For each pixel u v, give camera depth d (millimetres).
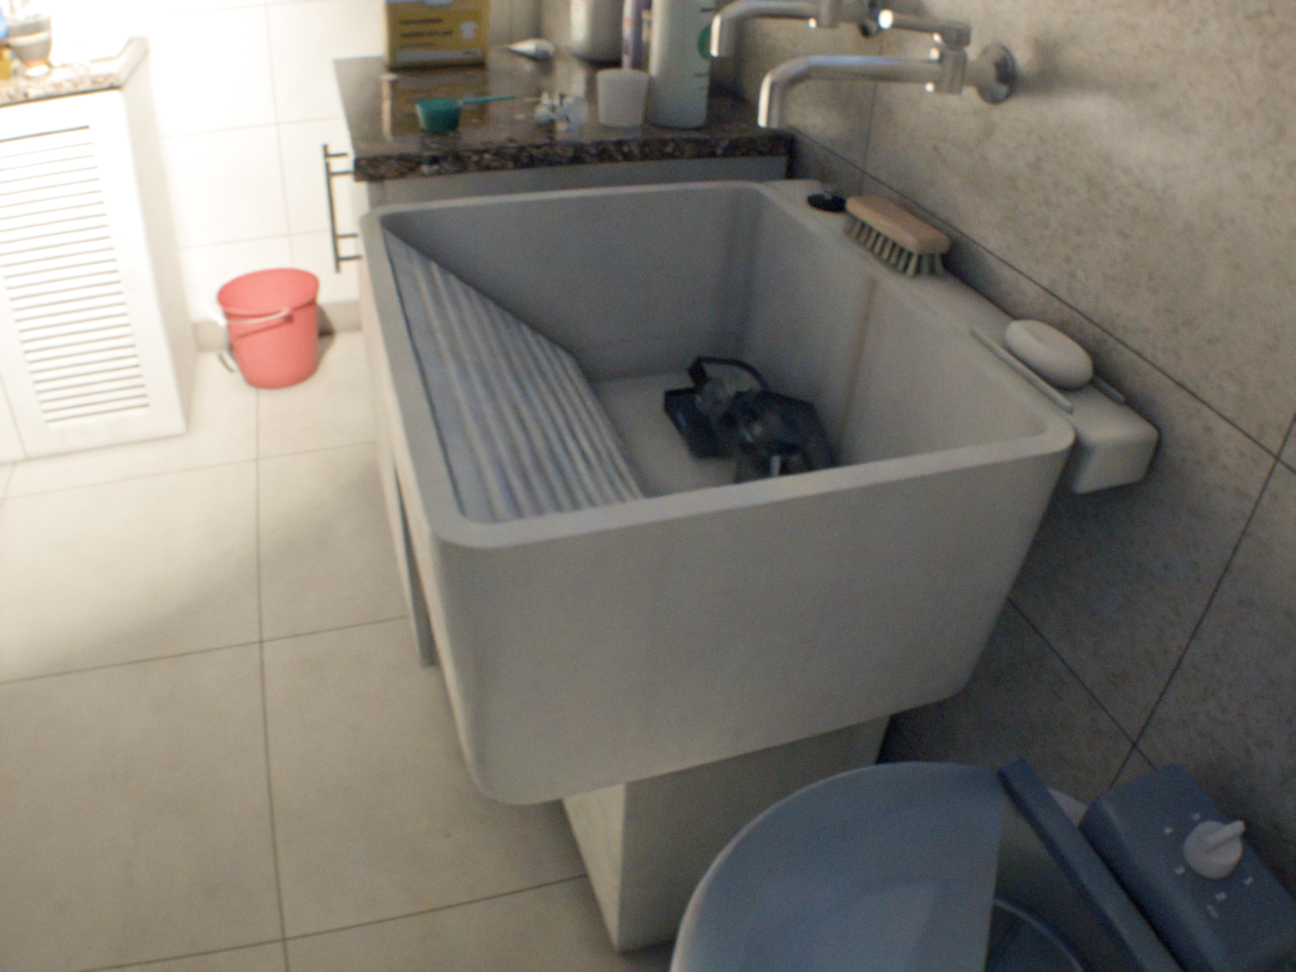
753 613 661
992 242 869
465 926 1232
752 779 1063
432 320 843
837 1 944
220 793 1370
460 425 703
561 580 582
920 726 1126
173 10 1991
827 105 1104
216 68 2107
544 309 1109
